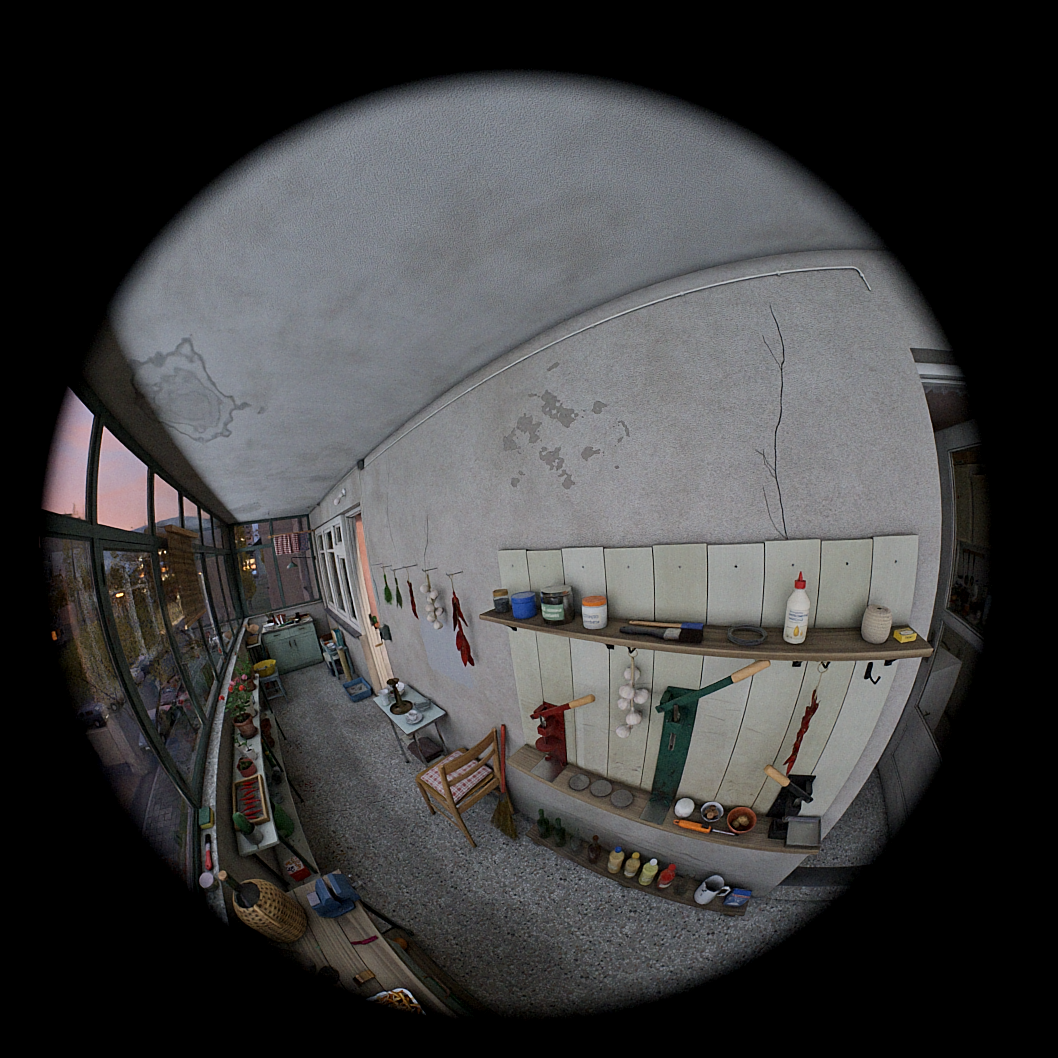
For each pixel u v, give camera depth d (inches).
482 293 23.81
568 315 29.10
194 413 24.21
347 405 43.66
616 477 30.55
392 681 67.84
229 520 115.51
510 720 50.23
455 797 47.54
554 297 25.45
